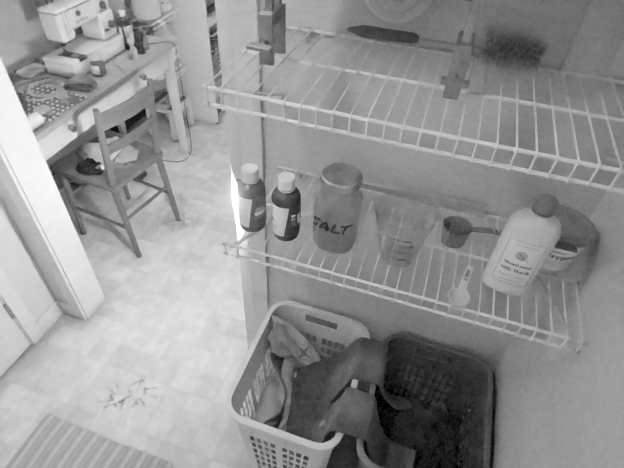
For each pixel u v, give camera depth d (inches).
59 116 77.31
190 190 110.87
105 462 65.35
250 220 36.15
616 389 27.13
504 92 33.50
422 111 36.49
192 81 126.25
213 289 89.17
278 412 56.47
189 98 126.80
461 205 40.27
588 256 36.20
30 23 91.84
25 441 67.25
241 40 36.95
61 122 76.86
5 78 55.47
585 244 33.11
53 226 69.10
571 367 33.99
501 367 52.15
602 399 28.41
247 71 38.64
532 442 37.58
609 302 30.79
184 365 77.17
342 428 45.95
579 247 33.22
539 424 37.12
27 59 93.25
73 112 78.83
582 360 32.50
